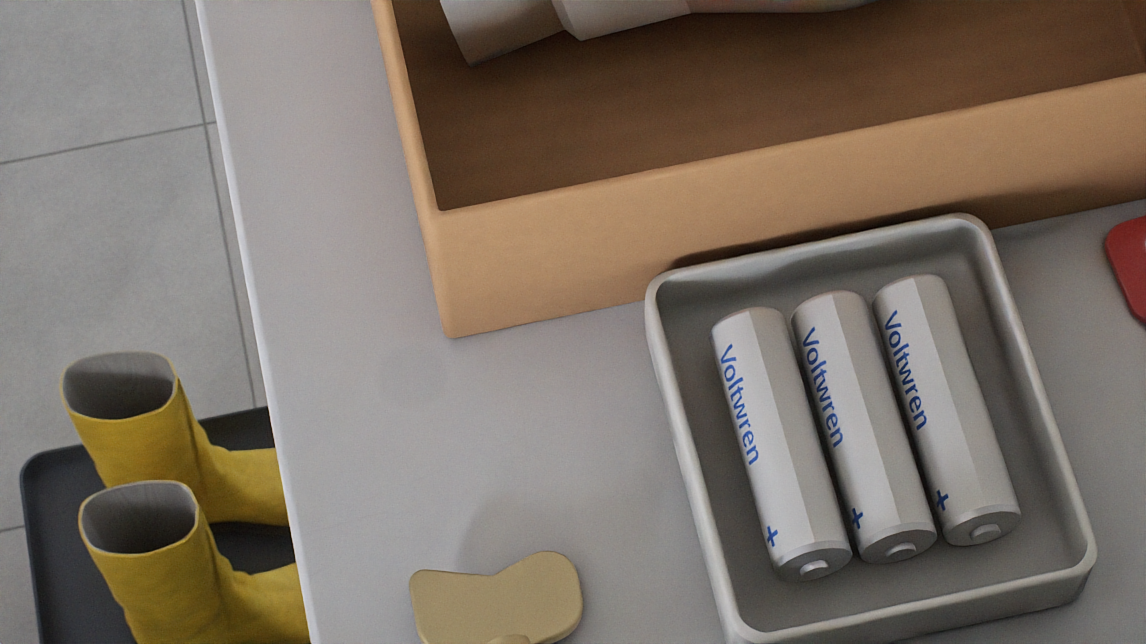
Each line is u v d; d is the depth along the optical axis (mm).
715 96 504
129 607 1645
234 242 1914
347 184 498
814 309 464
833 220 473
